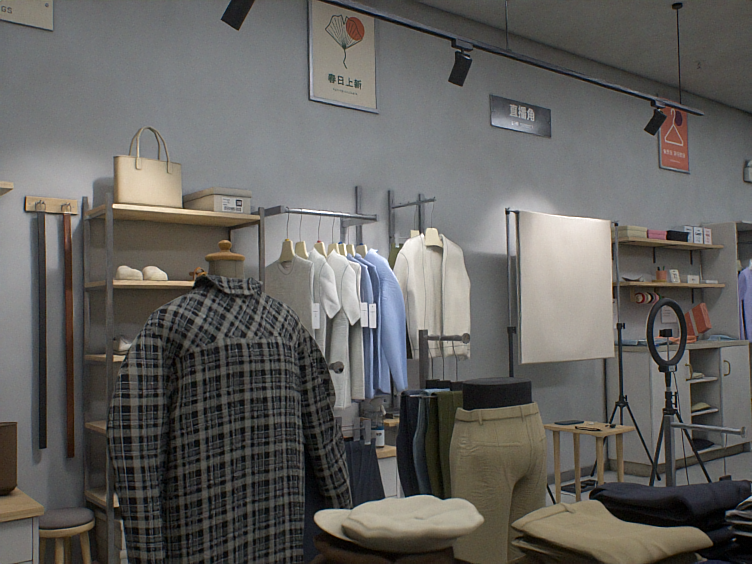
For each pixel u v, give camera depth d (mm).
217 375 1710
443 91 4487
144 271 3131
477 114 4665
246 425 1749
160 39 3379
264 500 1767
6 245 2943
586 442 5222
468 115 4614
